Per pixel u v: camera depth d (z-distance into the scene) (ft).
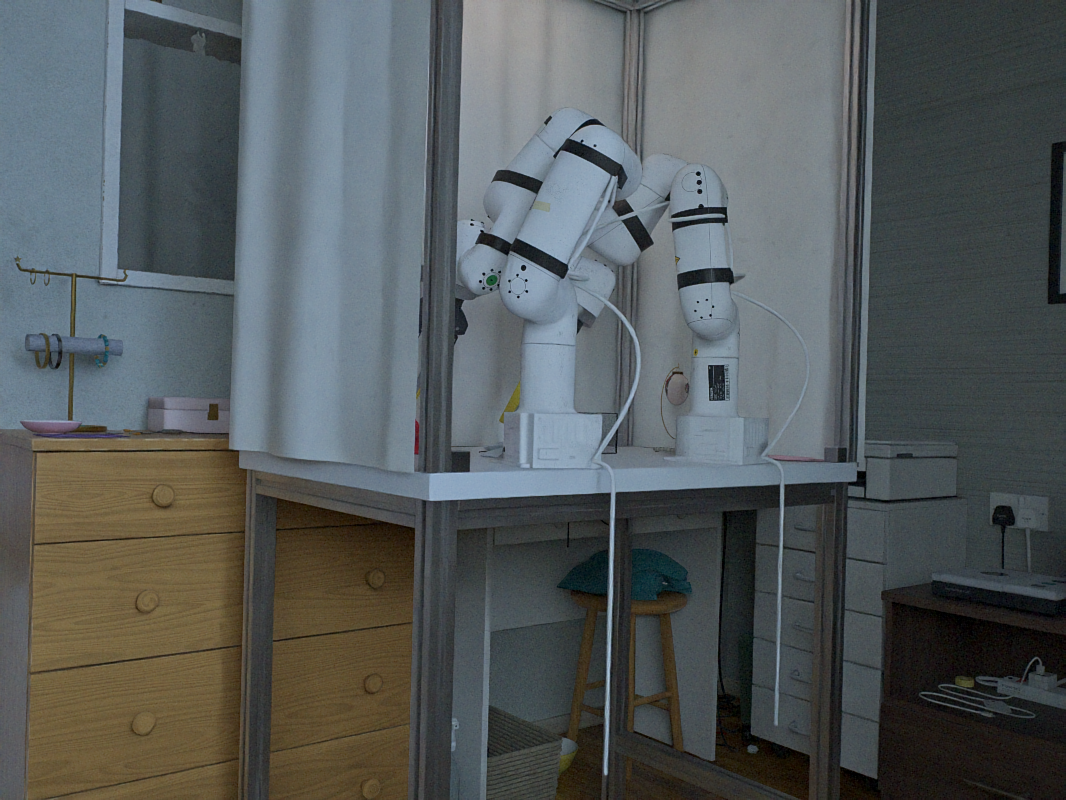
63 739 5.210
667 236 7.039
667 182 5.380
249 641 5.321
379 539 6.368
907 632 7.656
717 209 4.988
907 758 7.336
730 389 5.288
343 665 6.224
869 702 7.726
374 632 6.357
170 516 5.536
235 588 5.778
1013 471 8.207
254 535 5.306
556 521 4.318
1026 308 8.150
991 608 6.947
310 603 6.075
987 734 6.861
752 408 6.422
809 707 8.167
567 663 9.209
